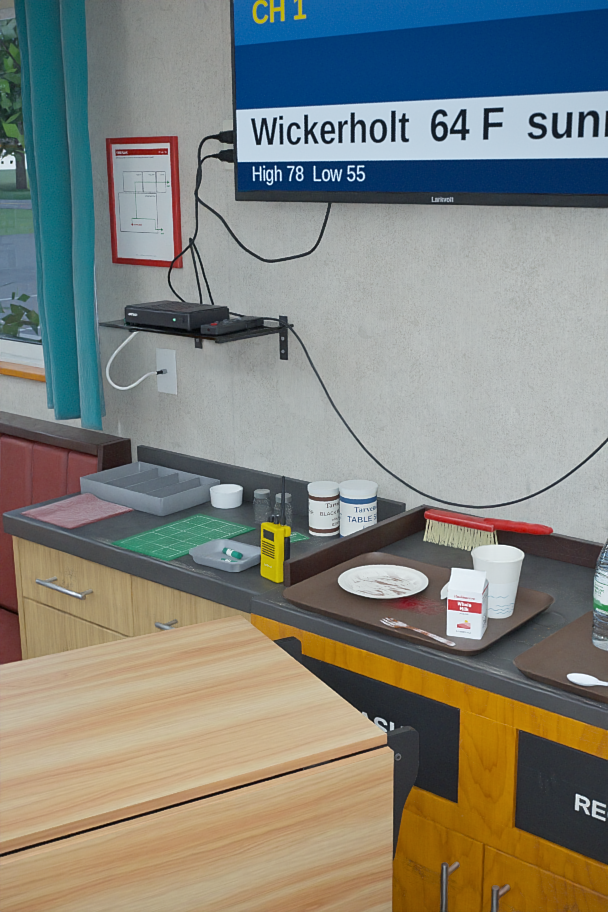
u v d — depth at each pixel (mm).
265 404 2676
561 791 1690
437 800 1848
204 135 2628
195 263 2569
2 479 3271
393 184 2217
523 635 1866
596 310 2083
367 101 2217
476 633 1843
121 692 1668
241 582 2227
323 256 2472
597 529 2174
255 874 1465
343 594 2041
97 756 1489
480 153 2079
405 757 1630
